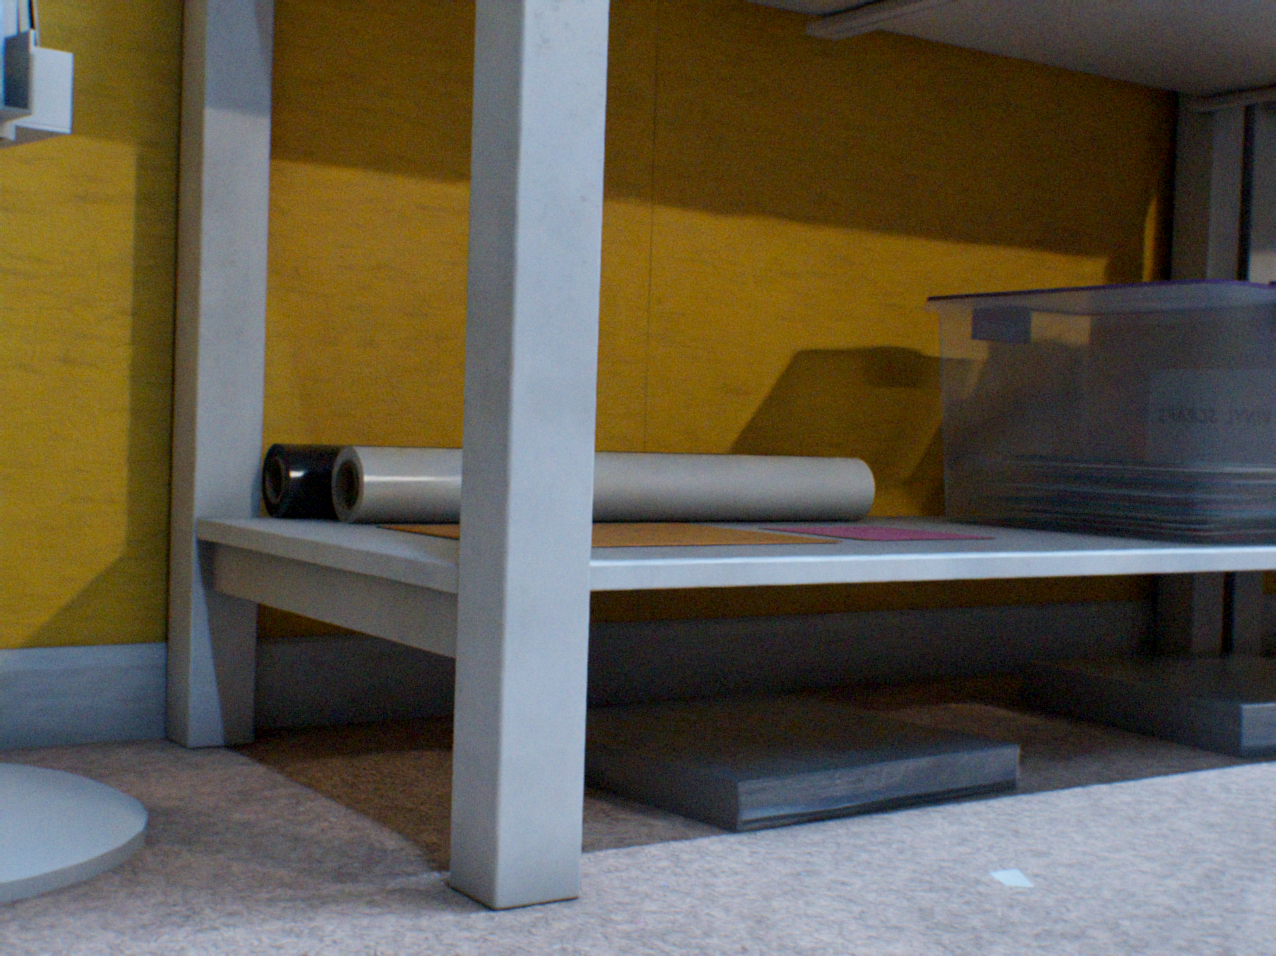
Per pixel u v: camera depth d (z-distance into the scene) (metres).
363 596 1.194
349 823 1.201
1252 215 2.207
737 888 1.064
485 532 1.009
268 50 1.457
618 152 1.749
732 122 1.829
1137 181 2.193
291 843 1.140
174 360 1.500
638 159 1.763
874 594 1.971
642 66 1.761
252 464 1.465
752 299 1.854
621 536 1.344
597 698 1.749
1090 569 1.358
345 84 1.579
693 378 1.814
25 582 1.437
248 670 1.471
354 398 1.597
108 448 1.471
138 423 1.484
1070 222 2.127
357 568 1.165
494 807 0.996
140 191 1.477
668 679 1.798
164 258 1.491
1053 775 1.456
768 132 1.856
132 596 1.488
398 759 1.433
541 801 1.010
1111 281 2.174
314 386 1.574
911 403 1.990
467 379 1.031
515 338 0.987
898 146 1.962
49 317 1.438
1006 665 2.080
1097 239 2.156
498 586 0.995
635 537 1.338
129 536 1.484
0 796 1.136
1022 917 1.020
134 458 1.484
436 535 1.299
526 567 0.997
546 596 1.005
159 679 1.492
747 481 1.622
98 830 1.077
